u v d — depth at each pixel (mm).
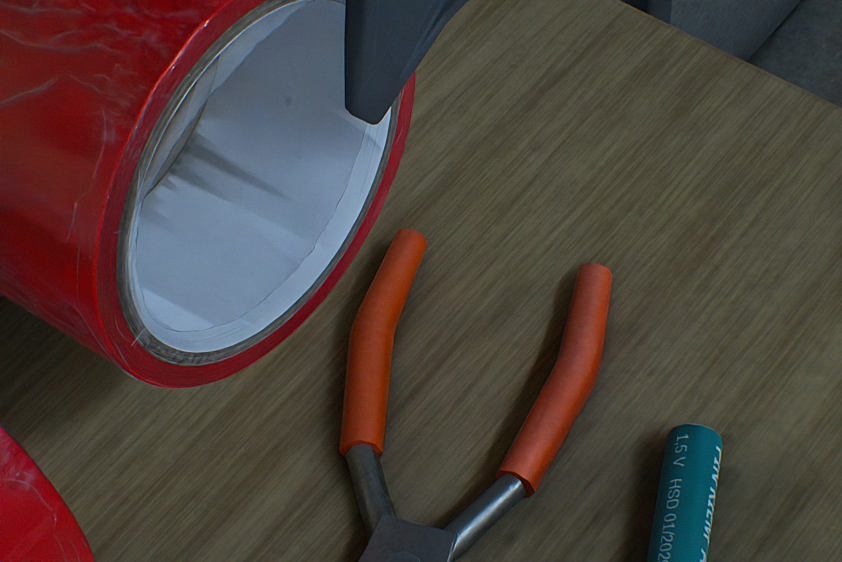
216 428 556
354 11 433
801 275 582
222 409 559
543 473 536
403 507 539
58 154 406
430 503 539
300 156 488
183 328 461
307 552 531
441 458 548
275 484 544
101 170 401
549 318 575
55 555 458
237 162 496
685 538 513
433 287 583
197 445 552
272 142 492
